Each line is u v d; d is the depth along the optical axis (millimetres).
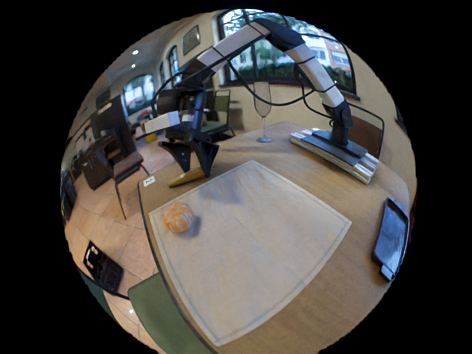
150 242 241
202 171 363
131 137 2452
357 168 302
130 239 1077
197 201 315
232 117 1966
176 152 341
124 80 3297
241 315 142
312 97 939
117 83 3110
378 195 254
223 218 273
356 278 140
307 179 333
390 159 582
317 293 147
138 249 999
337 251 188
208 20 893
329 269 170
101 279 523
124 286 705
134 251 980
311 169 362
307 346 78
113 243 1028
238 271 194
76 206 1627
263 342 104
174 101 284
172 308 324
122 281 737
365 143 619
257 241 229
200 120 312
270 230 242
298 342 91
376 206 232
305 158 406
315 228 230
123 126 2184
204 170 340
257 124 1653
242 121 1841
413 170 314
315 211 258
